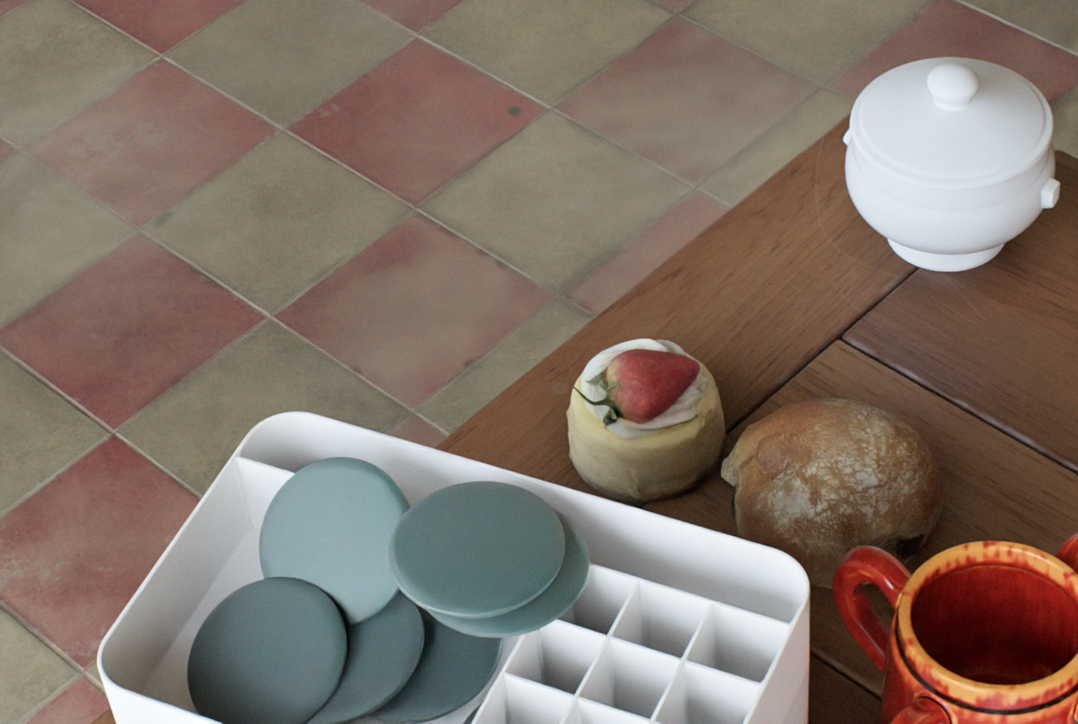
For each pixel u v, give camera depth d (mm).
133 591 2264
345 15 2828
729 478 1240
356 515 1084
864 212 1341
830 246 1387
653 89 2680
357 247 2554
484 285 2496
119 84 2786
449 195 2595
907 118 1318
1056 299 1340
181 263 2565
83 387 2454
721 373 1328
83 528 2324
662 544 1077
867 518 1192
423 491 1130
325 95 2732
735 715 1020
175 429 2401
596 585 1059
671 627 1056
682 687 1019
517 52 2748
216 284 2538
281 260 2553
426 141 2660
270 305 2508
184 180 2657
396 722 1052
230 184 2644
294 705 1057
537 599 1037
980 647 1164
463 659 1062
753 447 1229
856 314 1349
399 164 2638
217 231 2594
